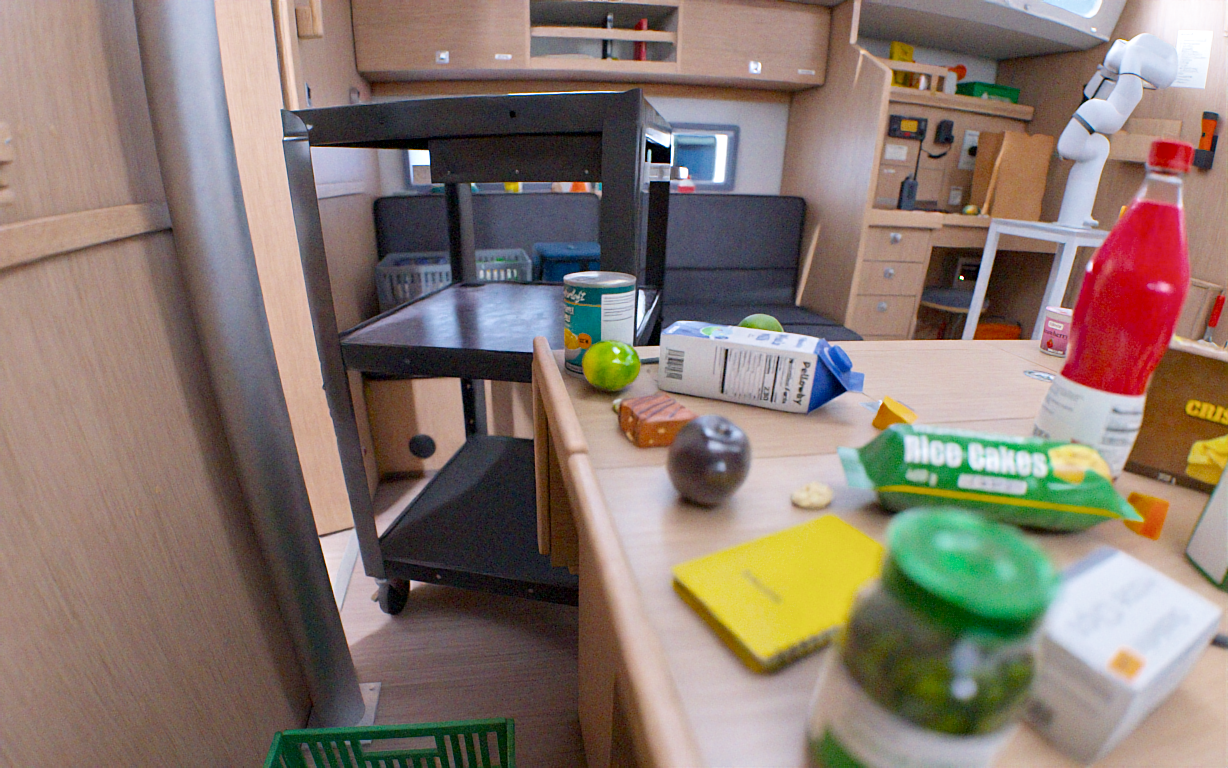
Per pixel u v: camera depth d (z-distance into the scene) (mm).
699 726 263
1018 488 375
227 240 657
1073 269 2191
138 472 615
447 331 1097
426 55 1824
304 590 897
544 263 1802
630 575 336
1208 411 425
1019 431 565
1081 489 365
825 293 2196
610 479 473
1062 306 2267
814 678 287
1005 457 378
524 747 1041
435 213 2074
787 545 370
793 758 246
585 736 1009
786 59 1975
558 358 769
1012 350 846
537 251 1941
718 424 425
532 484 1528
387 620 1340
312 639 941
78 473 514
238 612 840
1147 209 360
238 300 690
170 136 586
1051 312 812
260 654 903
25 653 424
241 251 677
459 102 782
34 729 420
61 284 494
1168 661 220
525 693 1154
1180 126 1640
